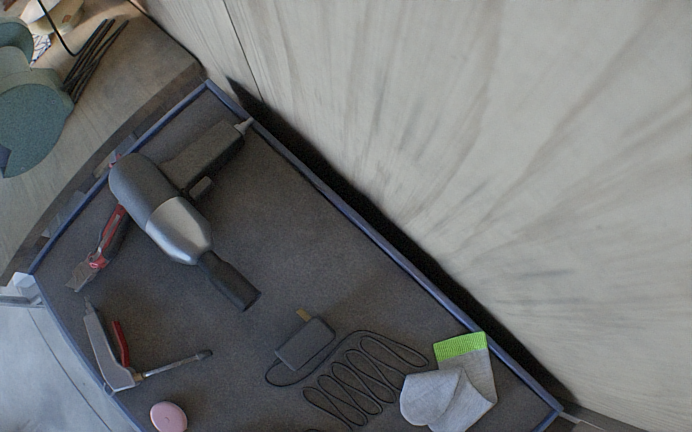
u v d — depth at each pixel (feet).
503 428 1.298
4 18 1.260
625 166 0.360
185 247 1.277
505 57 0.398
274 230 1.484
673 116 0.248
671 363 0.504
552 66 0.348
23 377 4.072
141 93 1.784
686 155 0.261
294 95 1.155
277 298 1.428
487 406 1.275
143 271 1.447
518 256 0.816
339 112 0.988
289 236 1.479
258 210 1.501
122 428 4.002
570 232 0.569
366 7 0.517
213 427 1.307
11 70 1.217
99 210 1.505
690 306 0.379
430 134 0.713
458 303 1.729
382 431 1.310
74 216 1.484
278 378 1.360
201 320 1.407
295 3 0.654
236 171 1.537
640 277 0.467
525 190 0.597
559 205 0.543
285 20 0.751
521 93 0.428
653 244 0.396
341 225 1.487
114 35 1.895
